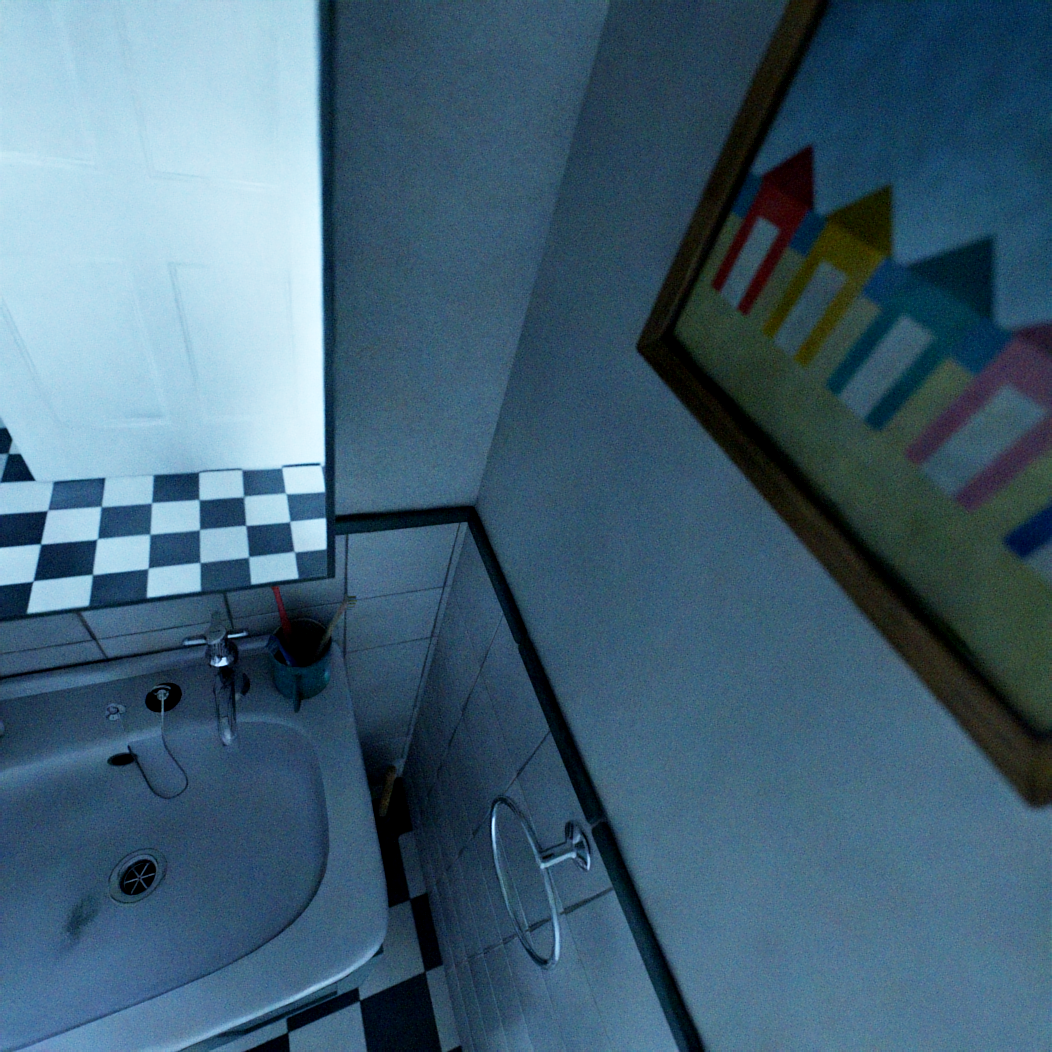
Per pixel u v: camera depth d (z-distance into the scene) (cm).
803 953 31.5
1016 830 21.3
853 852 27.8
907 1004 26.1
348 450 59.5
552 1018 66.7
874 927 27.2
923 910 24.9
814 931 30.6
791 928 32.1
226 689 65.7
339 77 35.8
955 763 23.0
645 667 42.4
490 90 39.2
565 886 58.9
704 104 31.3
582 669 51.7
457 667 87.8
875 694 25.9
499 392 60.7
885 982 27.0
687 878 40.6
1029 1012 21.6
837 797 28.3
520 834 69.8
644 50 35.2
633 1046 49.2
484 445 66.1
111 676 70.5
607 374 42.8
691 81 32.0
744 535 32.0
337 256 44.1
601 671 48.5
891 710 25.3
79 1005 60.5
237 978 55.6
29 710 67.0
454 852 103.9
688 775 39.1
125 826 72.8
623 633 44.7
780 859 32.3
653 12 34.1
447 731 98.3
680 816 40.5
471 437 64.4
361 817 68.0
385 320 49.7
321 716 75.0
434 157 41.2
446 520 72.6
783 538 29.6
